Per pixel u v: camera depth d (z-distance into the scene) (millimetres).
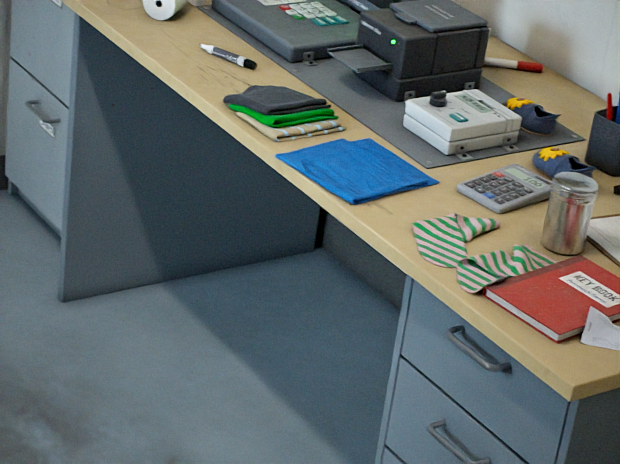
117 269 3730
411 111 2884
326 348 3649
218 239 3857
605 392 2297
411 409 2613
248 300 3795
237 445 3283
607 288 2441
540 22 3272
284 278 3906
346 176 2702
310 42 3131
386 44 2998
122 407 3353
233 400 3423
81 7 3270
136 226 3705
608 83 3140
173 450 3242
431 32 2992
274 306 3785
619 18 3087
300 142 2811
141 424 3308
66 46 3663
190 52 3114
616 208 2727
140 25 3207
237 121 2857
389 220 2590
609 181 2819
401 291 3817
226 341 3625
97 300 3715
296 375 3537
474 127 2829
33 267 3812
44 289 3730
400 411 2639
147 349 3558
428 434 2585
